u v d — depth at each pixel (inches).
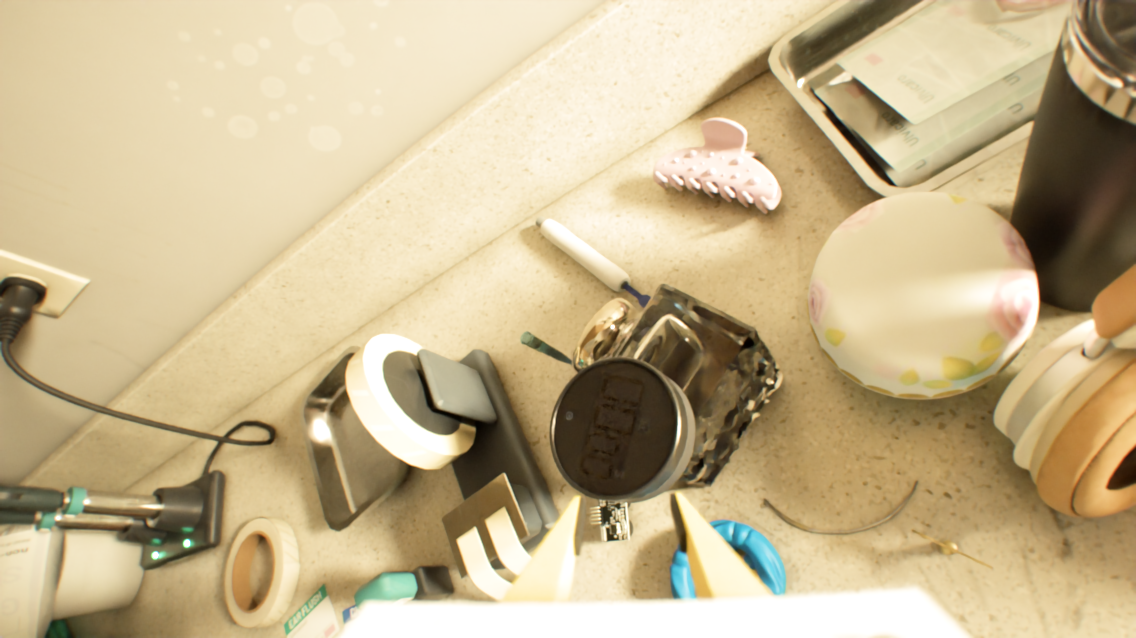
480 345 18.85
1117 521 9.11
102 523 23.20
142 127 13.34
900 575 10.67
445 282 20.85
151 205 15.47
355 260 19.05
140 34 11.44
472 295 19.84
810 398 12.76
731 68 15.83
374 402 13.16
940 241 9.31
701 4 13.75
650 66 15.12
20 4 10.22
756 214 14.99
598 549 14.32
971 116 11.95
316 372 23.59
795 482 12.34
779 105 15.68
